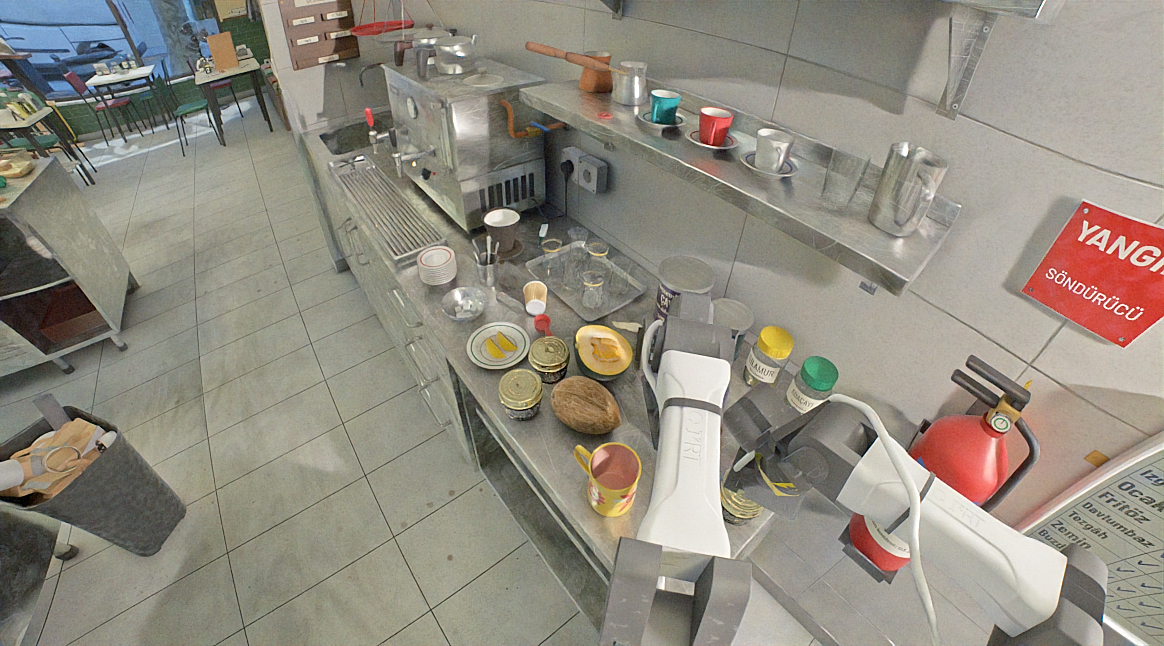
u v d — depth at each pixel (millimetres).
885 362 825
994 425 582
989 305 633
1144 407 499
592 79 1016
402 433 1850
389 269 1250
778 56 766
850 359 889
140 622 1173
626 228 1316
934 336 728
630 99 955
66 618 1165
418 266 1171
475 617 1341
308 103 2063
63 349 1817
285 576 1362
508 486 1515
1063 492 605
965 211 617
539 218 1486
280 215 3178
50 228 1661
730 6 795
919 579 330
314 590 1342
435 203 1542
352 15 1967
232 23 5213
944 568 323
